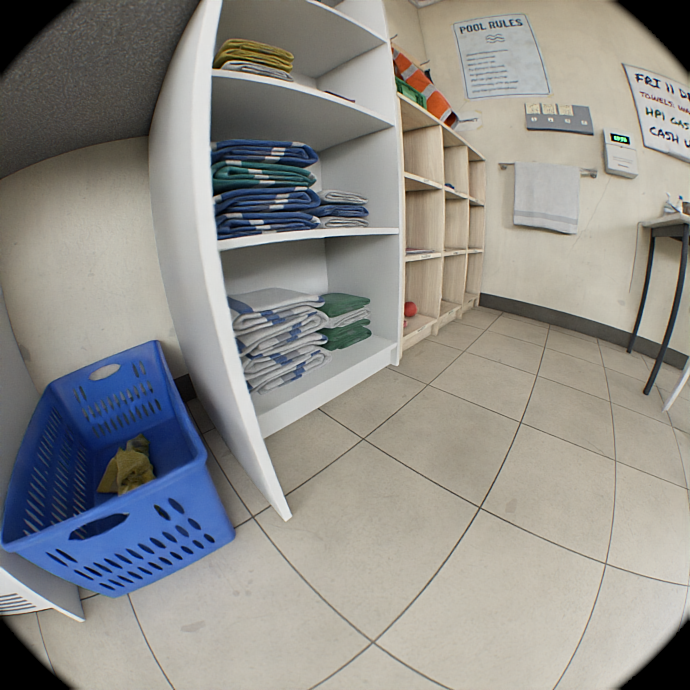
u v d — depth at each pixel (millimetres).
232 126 507
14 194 199
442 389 807
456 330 1255
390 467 545
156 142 333
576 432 535
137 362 610
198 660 146
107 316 538
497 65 788
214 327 258
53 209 323
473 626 207
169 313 680
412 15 791
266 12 269
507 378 828
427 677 142
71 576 125
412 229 1092
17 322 316
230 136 571
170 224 325
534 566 269
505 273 1421
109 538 185
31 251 308
